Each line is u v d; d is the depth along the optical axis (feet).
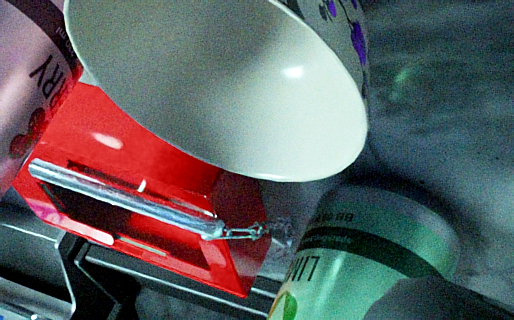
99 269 1.859
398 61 0.780
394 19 0.729
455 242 0.962
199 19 0.810
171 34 0.809
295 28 0.767
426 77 0.782
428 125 0.852
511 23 0.665
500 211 0.937
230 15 0.798
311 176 0.745
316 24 0.549
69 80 0.850
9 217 2.003
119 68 0.789
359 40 0.607
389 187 0.964
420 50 0.750
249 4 0.769
